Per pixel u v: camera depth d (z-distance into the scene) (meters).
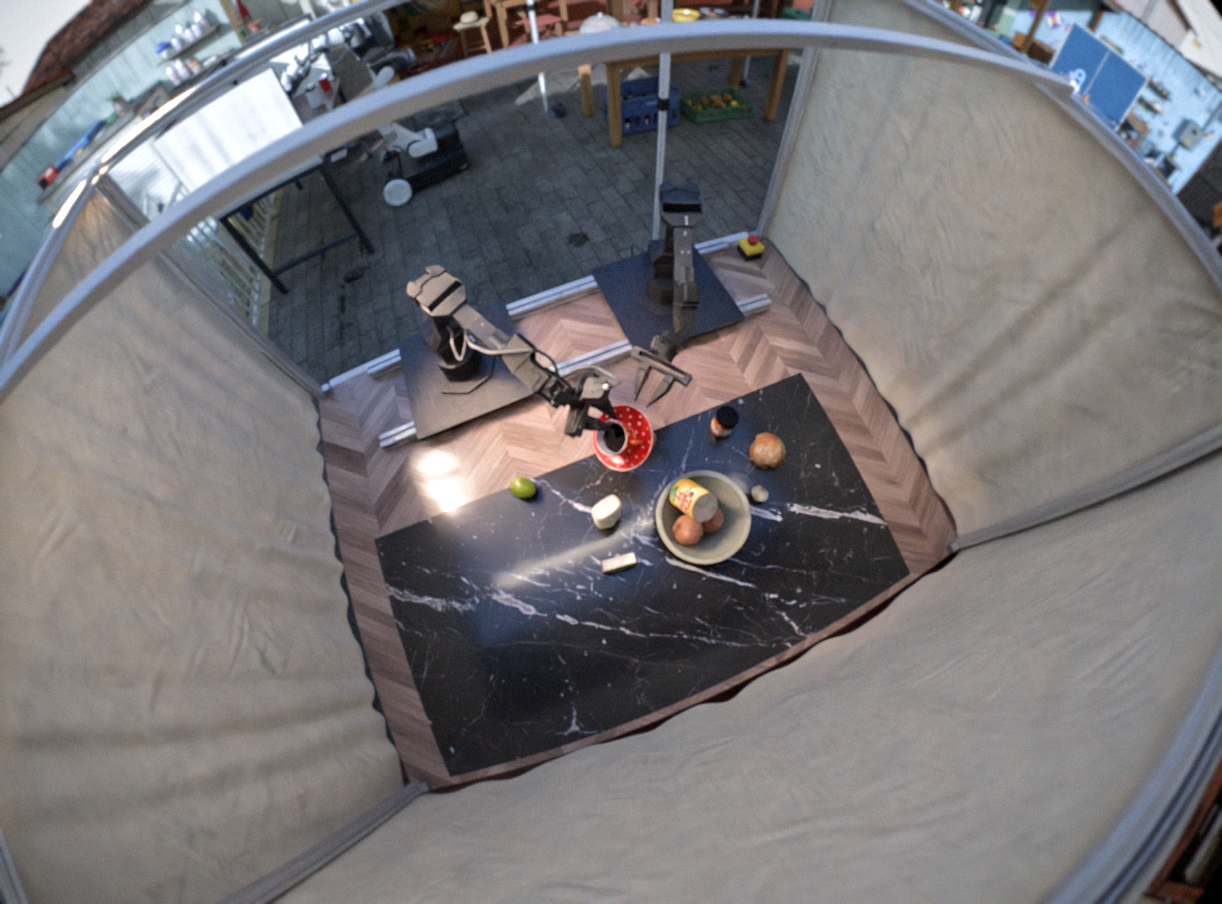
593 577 1.132
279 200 3.073
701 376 1.330
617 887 0.343
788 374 1.320
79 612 0.335
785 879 0.267
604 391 0.884
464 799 0.818
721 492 1.152
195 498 0.685
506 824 0.621
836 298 1.316
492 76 0.248
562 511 1.200
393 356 1.374
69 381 0.411
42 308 0.350
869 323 1.220
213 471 0.767
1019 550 0.727
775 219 1.445
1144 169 0.281
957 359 0.937
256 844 0.420
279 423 1.127
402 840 0.637
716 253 1.495
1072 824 0.126
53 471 0.351
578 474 1.236
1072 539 0.550
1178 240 0.286
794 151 1.171
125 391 0.541
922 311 0.990
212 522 0.705
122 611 0.418
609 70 2.321
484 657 1.065
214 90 0.472
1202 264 0.254
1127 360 0.466
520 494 1.176
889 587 1.064
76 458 0.408
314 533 1.098
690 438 1.258
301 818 0.549
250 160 0.232
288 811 0.529
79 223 0.429
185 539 0.621
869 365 1.302
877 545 1.110
